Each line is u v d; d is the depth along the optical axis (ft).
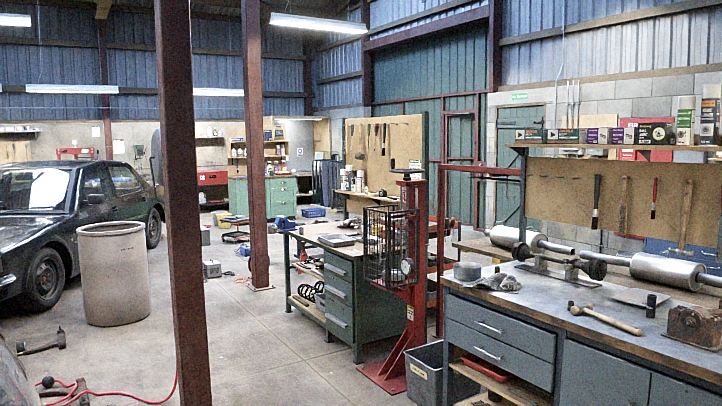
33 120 31.216
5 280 13.029
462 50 27.286
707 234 6.427
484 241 12.917
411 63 31.249
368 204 14.600
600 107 19.457
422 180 10.634
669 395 5.190
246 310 15.352
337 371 11.268
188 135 8.206
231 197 30.568
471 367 8.269
